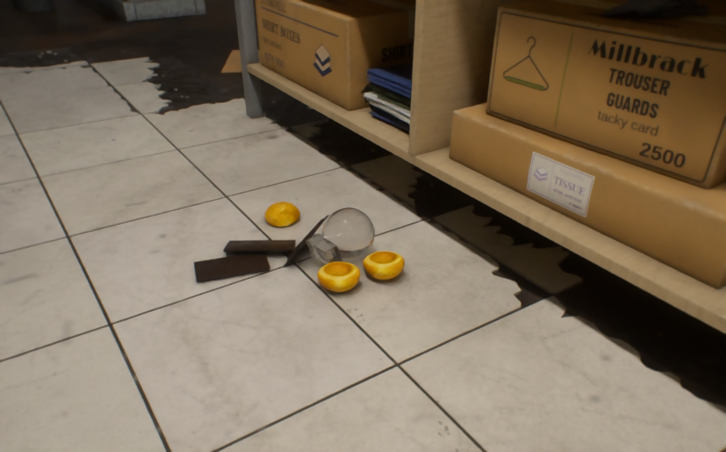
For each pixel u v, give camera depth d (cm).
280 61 162.1
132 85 210.5
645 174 86.2
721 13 90.7
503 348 92.7
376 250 117.2
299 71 154.4
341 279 102.2
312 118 184.7
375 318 98.9
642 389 85.7
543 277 109.3
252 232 123.5
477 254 115.9
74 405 83.4
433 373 88.0
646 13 88.2
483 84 118.6
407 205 133.6
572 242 89.6
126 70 226.4
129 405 83.2
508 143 101.3
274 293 105.0
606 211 88.7
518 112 102.9
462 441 77.5
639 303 103.7
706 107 78.7
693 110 80.0
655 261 84.2
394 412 81.6
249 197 137.1
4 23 289.9
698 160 81.4
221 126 176.7
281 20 155.2
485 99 120.6
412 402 83.1
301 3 145.2
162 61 240.2
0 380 87.8
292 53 154.7
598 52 88.1
